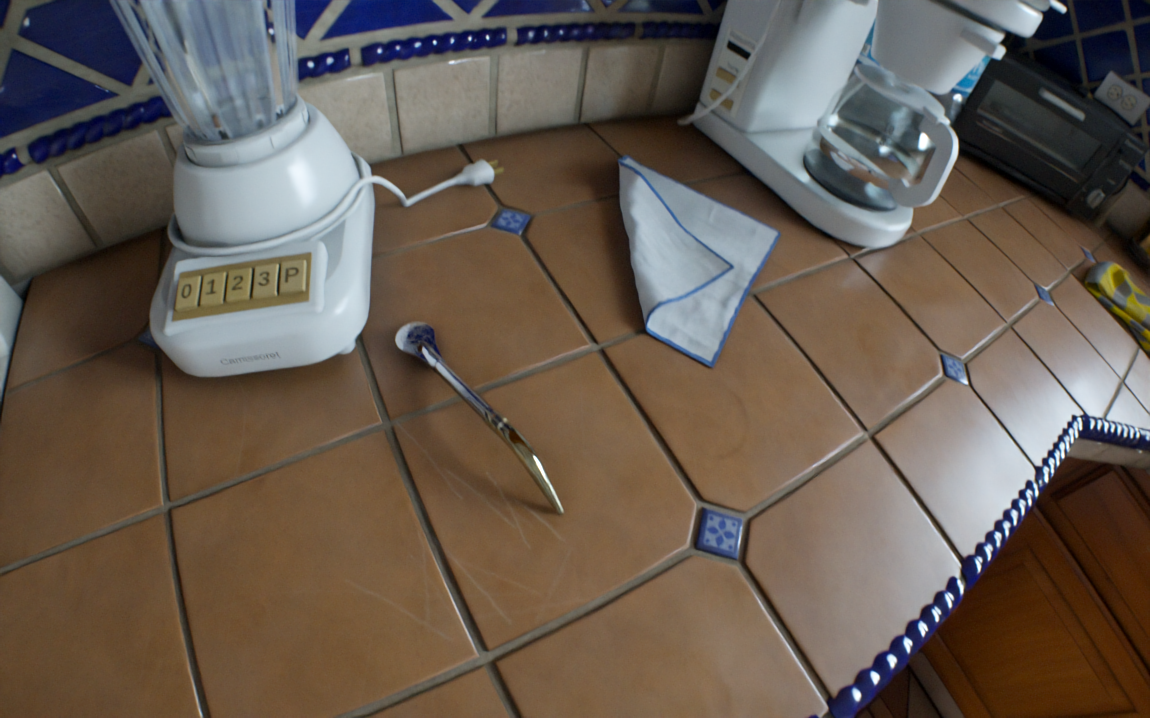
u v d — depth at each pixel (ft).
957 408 1.354
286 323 0.973
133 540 0.832
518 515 1.016
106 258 1.259
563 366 1.247
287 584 0.856
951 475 1.207
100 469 0.900
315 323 0.999
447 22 1.382
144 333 1.125
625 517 1.044
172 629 0.756
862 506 1.123
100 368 1.043
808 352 1.392
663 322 1.371
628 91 1.941
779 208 1.809
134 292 1.198
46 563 0.751
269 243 1.004
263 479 0.968
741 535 1.057
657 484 1.097
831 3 1.470
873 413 1.295
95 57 0.888
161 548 0.839
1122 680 1.831
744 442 1.189
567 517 1.028
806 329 1.445
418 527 0.970
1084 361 1.629
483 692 0.808
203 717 0.686
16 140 0.892
